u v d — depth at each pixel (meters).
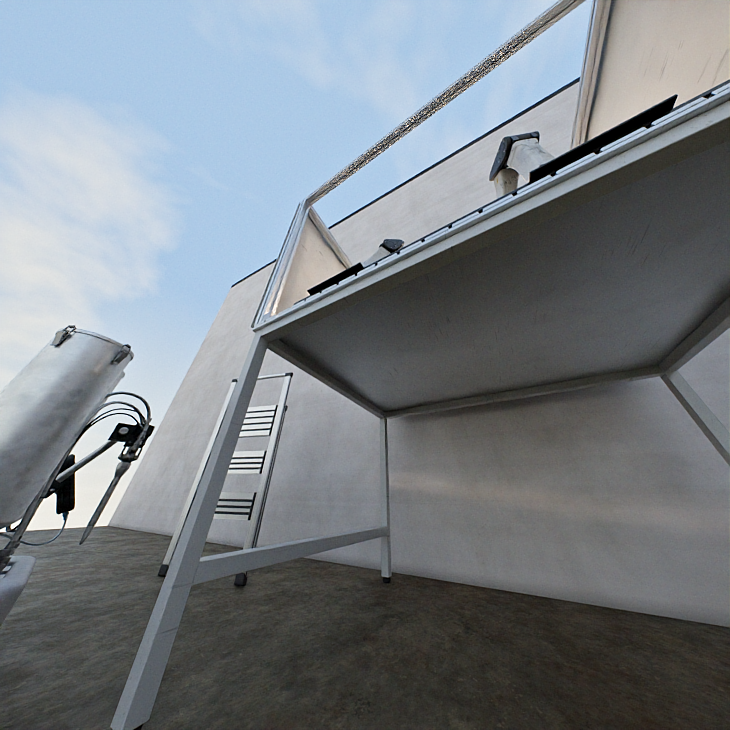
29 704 0.403
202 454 2.504
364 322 0.721
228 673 0.483
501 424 1.269
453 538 1.130
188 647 0.563
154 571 1.121
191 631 0.630
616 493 0.948
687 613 0.750
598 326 0.718
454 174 2.815
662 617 0.761
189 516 0.484
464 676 0.487
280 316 0.704
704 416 0.787
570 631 0.667
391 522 1.295
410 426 1.517
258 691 0.440
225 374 3.166
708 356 1.012
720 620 0.719
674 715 0.407
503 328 0.734
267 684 0.456
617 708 0.418
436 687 0.457
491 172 0.754
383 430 1.397
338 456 1.670
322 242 1.428
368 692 0.442
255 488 1.902
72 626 0.643
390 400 1.282
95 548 1.572
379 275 0.548
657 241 0.484
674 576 0.794
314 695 0.433
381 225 3.086
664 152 0.335
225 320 4.218
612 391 1.111
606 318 0.687
